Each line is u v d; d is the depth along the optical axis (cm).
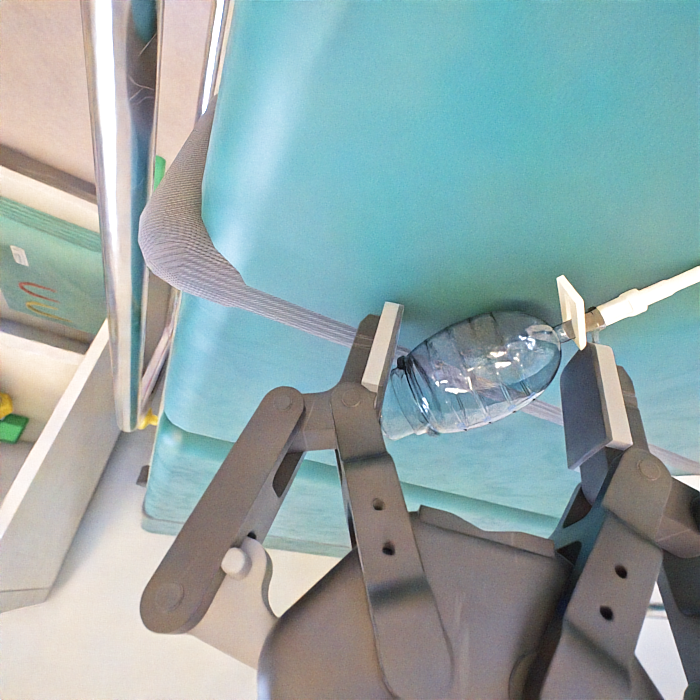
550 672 6.3
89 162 75.8
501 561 8.1
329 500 41.8
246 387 20.2
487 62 7.5
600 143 8.6
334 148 9.2
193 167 13.4
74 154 74.5
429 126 8.6
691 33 6.9
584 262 11.5
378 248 11.7
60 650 80.7
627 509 8.7
